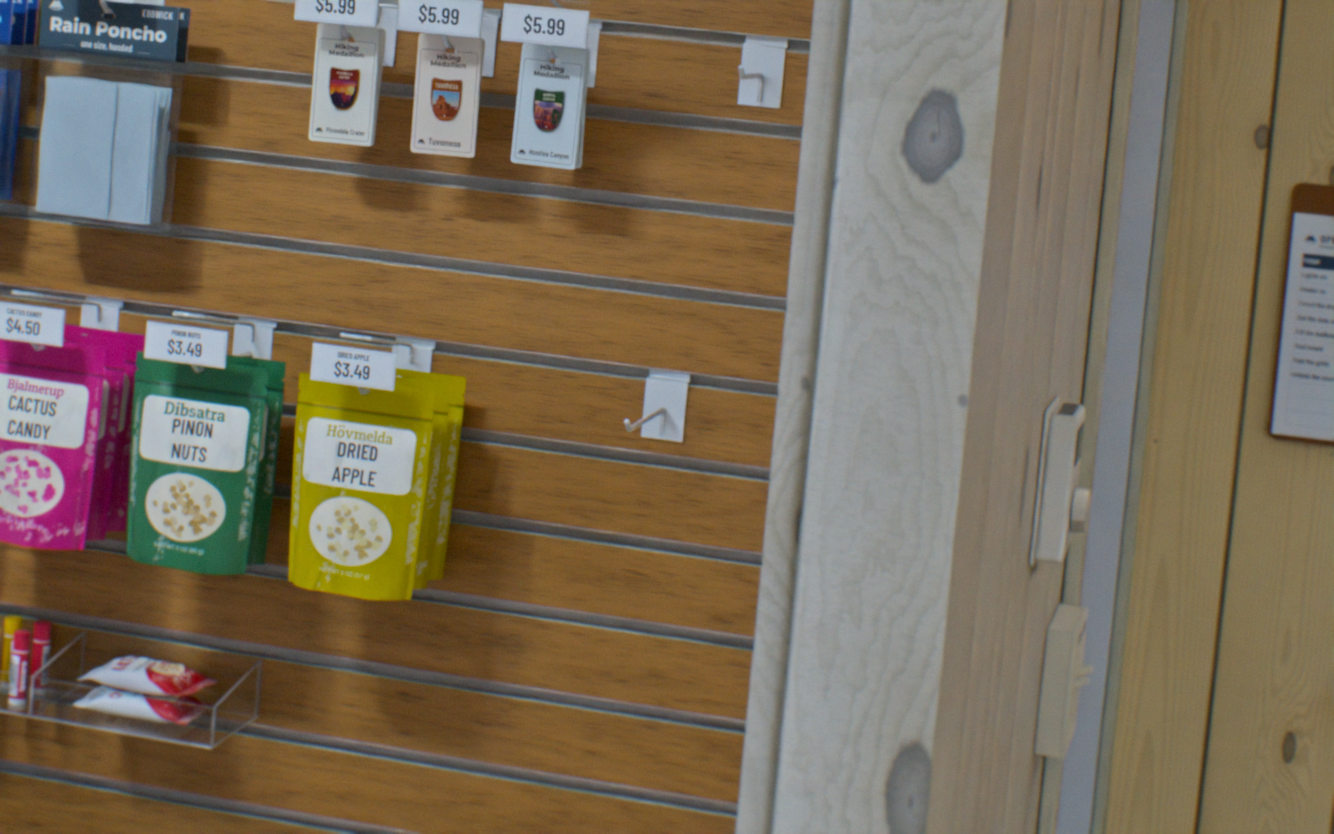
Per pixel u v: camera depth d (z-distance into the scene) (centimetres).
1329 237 370.0
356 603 273.9
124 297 279.1
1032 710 261.1
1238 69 373.9
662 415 265.2
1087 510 241.8
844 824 186.5
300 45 274.0
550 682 269.2
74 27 270.9
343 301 273.5
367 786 274.1
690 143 264.7
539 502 269.1
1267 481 374.2
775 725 187.6
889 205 184.8
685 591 265.8
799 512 187.2
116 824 280.7
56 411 266.1
